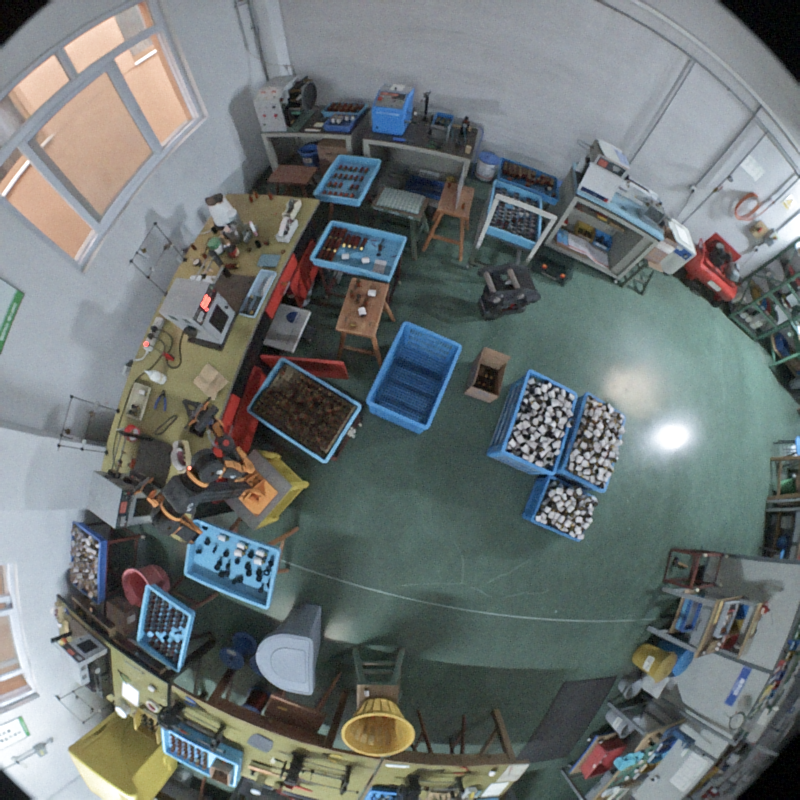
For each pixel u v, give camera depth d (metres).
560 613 1.998
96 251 1.398
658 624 1.905
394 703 1.457
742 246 1.857
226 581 1.567
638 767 0.875
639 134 1.628
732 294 2.264
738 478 2.182
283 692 1.500
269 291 1.665
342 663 1.928
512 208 2.132
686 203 1.986
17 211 0.675
